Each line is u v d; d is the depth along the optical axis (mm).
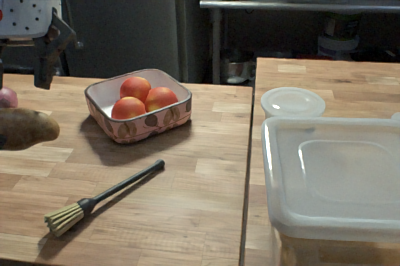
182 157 746
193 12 2095
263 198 621
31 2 505
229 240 576
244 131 817
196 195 657
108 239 581
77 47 1918
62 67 2061
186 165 725
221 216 616
